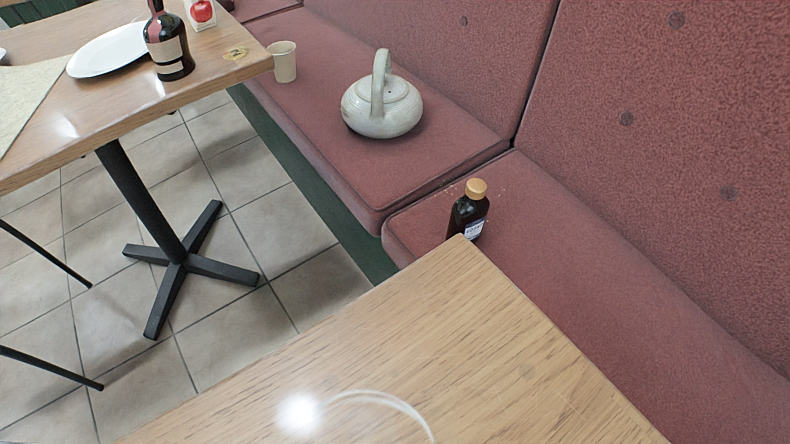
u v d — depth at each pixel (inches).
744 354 20.31
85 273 45.29
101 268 45.88
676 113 19.88
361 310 11.17
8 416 32.99
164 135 63.26
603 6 20.88
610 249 26.12
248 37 22.42
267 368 10.04
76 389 35.41
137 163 58.88
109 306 42.36
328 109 36.47
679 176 21.21
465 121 35.19
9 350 25.74
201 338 40.44
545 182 30.33
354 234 41.48
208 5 22.59
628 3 19.46
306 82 39.64
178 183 55.64
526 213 28.32
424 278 11.81
